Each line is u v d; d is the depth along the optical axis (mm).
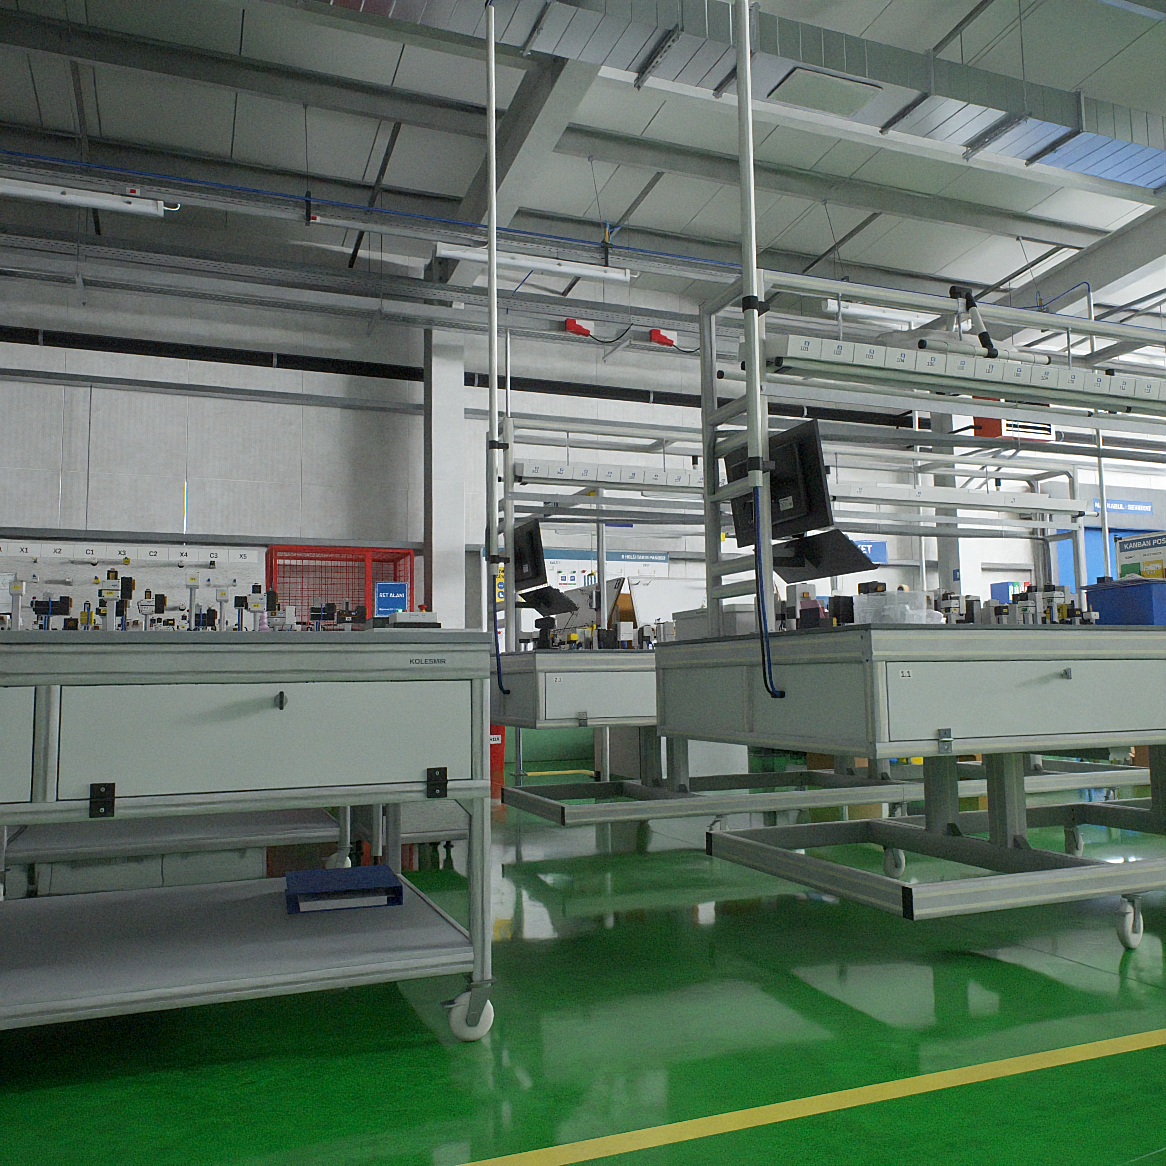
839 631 2657
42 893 3853
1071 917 3228
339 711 2150
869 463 5996
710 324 3425
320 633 2144
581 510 5333
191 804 2031
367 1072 2031
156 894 2813
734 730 3178
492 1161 1646
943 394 3771
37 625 4012
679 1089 1923
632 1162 1636
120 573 6664
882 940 2982
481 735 2262
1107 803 4263
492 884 3889
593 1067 2039
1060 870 2800
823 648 2722
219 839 3888
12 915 2582
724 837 3492
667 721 3616
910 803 6148
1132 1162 1612
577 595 8027
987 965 2711
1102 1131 1722
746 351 2995
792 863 3104
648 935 3080
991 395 3628
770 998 2459
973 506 5792
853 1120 1778
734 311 3462
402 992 2551
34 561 6499
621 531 8961
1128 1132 1717
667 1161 1638
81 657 1979
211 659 2066
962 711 2617
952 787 3485
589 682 4389
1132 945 2836
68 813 1950
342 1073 2028
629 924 3222
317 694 2137
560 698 4333
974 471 6283
